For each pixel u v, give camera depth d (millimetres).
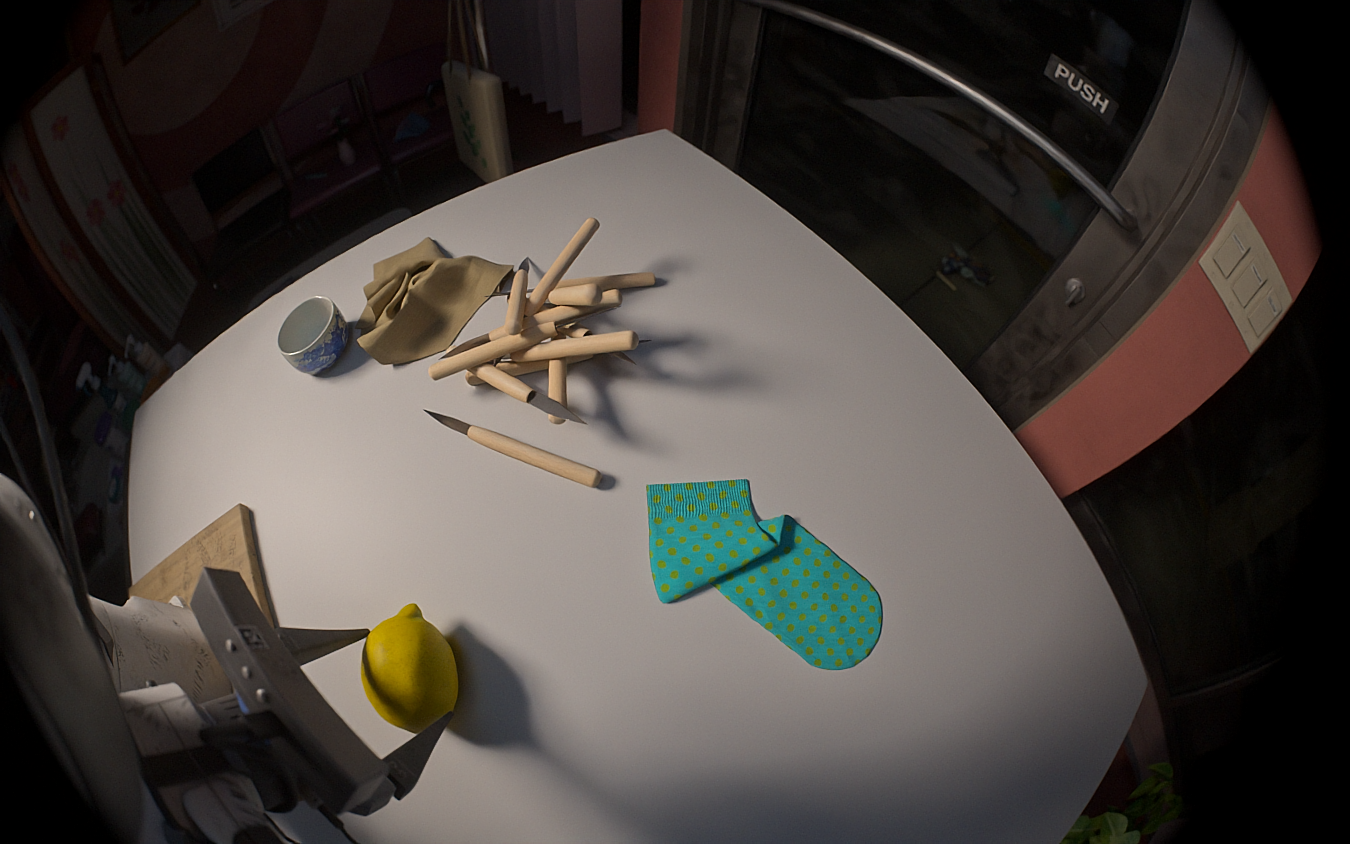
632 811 222
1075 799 135
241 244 1099
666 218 549
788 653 291
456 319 450
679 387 415
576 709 267
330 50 1089
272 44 872
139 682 101
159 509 295
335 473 352
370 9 1057
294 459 355
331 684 249
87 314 380
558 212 552
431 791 214
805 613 306
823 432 394
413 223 546
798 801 222
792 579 321
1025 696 239
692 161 635
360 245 525
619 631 301
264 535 310
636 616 307
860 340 454
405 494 348
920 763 226
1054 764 181
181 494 313
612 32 822
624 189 584
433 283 436
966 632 287
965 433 396
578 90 1020
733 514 348
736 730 259
